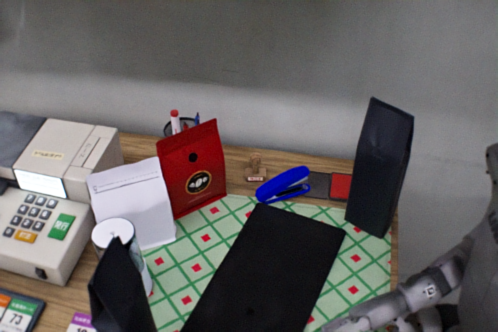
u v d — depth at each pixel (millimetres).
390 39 996
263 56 1081
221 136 1250
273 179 1089
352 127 1158
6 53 1201
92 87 1224
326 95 1115
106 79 1200
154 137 1268
